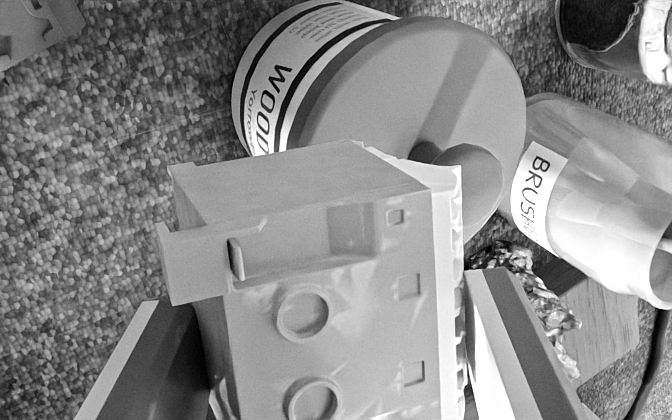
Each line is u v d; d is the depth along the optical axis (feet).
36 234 0.843
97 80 0.805
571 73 1.130
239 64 0.861
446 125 0.757
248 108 0.828
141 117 0.844
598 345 1.331
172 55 0.832
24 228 0.833
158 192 0.892
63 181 0.832
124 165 0.858
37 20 0.624
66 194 0.840
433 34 0.705
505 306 0.398
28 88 0.775
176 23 0.819
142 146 0.859
